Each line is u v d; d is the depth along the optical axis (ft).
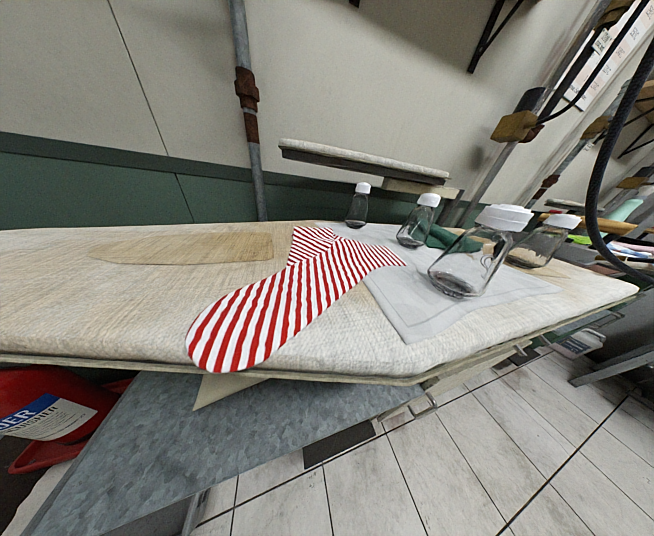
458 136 1.716
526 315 0.557
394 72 1.257
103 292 0.396
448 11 1.148
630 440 2.614
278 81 1.107
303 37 1.027
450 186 2.080
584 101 1.899
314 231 0.896
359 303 0.491
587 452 2.406
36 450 1.744
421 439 2.282
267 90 1.117
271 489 1.764
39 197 1.100
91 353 0.318
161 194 1.280
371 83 1.256
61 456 1.677
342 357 0.345
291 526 1.593
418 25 1.145
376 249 0.893
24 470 1.595
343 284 0.549
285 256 0.694
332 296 0.488
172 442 0.790
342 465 1.976
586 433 2.616
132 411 0.864
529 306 0.607
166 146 1.133
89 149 1.037
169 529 1.496
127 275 0.460
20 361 0.315
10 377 1.318
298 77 1.123
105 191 1.177
